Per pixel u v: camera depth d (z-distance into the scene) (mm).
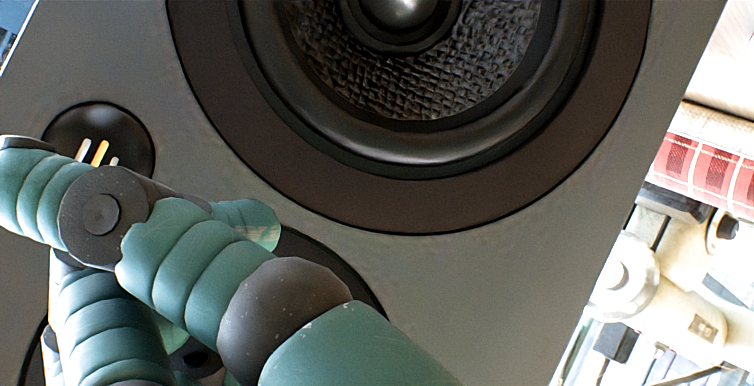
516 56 312
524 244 307
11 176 175
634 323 1148
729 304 1339
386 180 294
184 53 276
